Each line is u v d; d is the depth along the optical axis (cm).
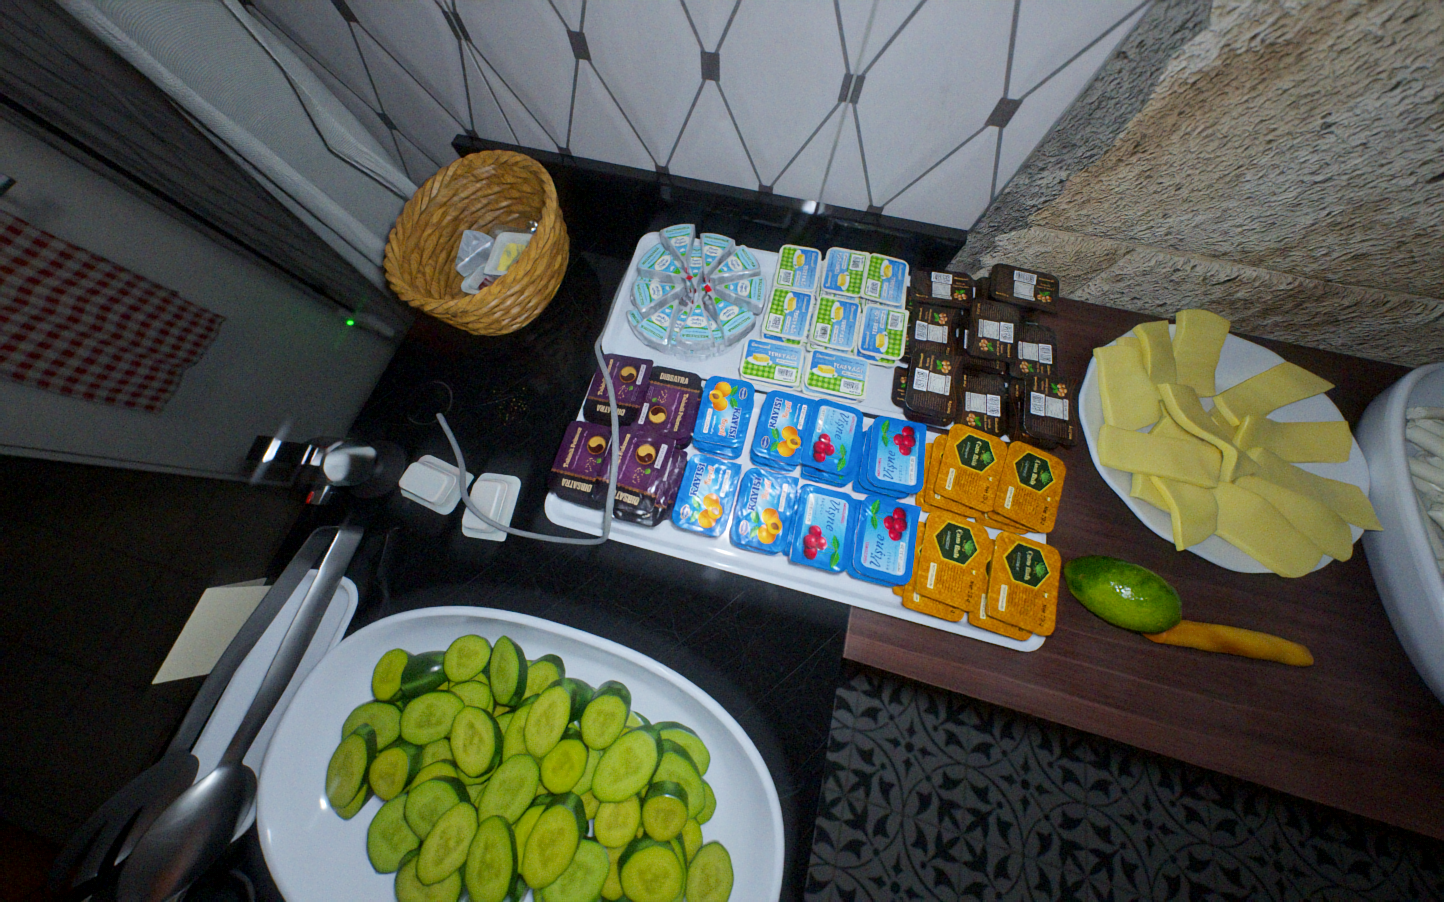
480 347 36.7
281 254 78.0
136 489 117.8
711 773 25.6
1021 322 32.0
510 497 32.0
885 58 23.3
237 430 92.1
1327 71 20.0
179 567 110.4
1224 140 23.6
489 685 24.9
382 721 24.4
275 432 99.6
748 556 30.0
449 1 26.7
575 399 34.8
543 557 30.7
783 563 29.8
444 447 33.7
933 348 31.4
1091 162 26.4
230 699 26.9
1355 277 28.9
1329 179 24.0
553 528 31.4
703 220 37.4
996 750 93.5
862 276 33.4
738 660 28.2
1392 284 28.7
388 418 34.6
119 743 97.4
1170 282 33.2
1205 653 27.8
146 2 28.0
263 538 112.5
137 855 20.8
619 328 35.7
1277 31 19.2
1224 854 86.8
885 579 24.7
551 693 23.5
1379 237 26.1
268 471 100.3
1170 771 91.6
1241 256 29.7
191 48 30.6
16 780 95.4
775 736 26.7
